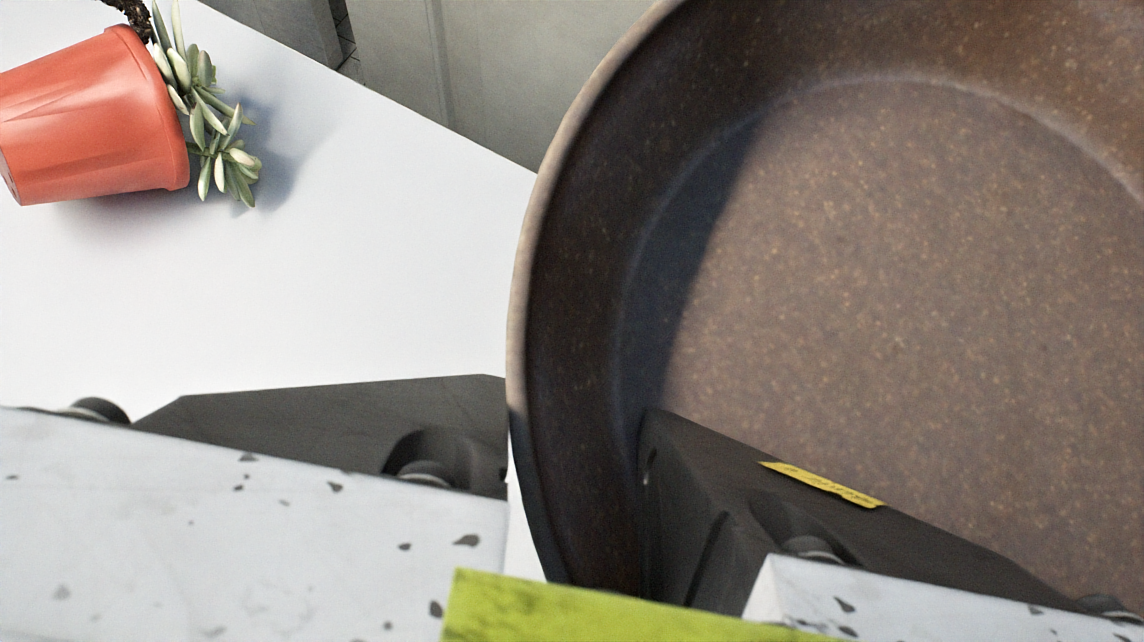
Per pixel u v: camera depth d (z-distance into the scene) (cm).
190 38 42.3
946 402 15.2
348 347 35.6
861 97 16.0
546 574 11.4
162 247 37.4
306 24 132.4
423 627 5.9
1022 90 16.4
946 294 15.6
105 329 35.7
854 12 15.4
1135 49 15.8
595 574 12.4
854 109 15.9
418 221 38.3
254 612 5.7
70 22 42.5
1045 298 15.9
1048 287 16.0
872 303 15.3
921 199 15.8
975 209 16.0
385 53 80.7
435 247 37.7
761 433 14.5
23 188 33.0
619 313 14.4
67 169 33.3
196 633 5.4
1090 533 15.2
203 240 37.6
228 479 6.7
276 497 6.6
